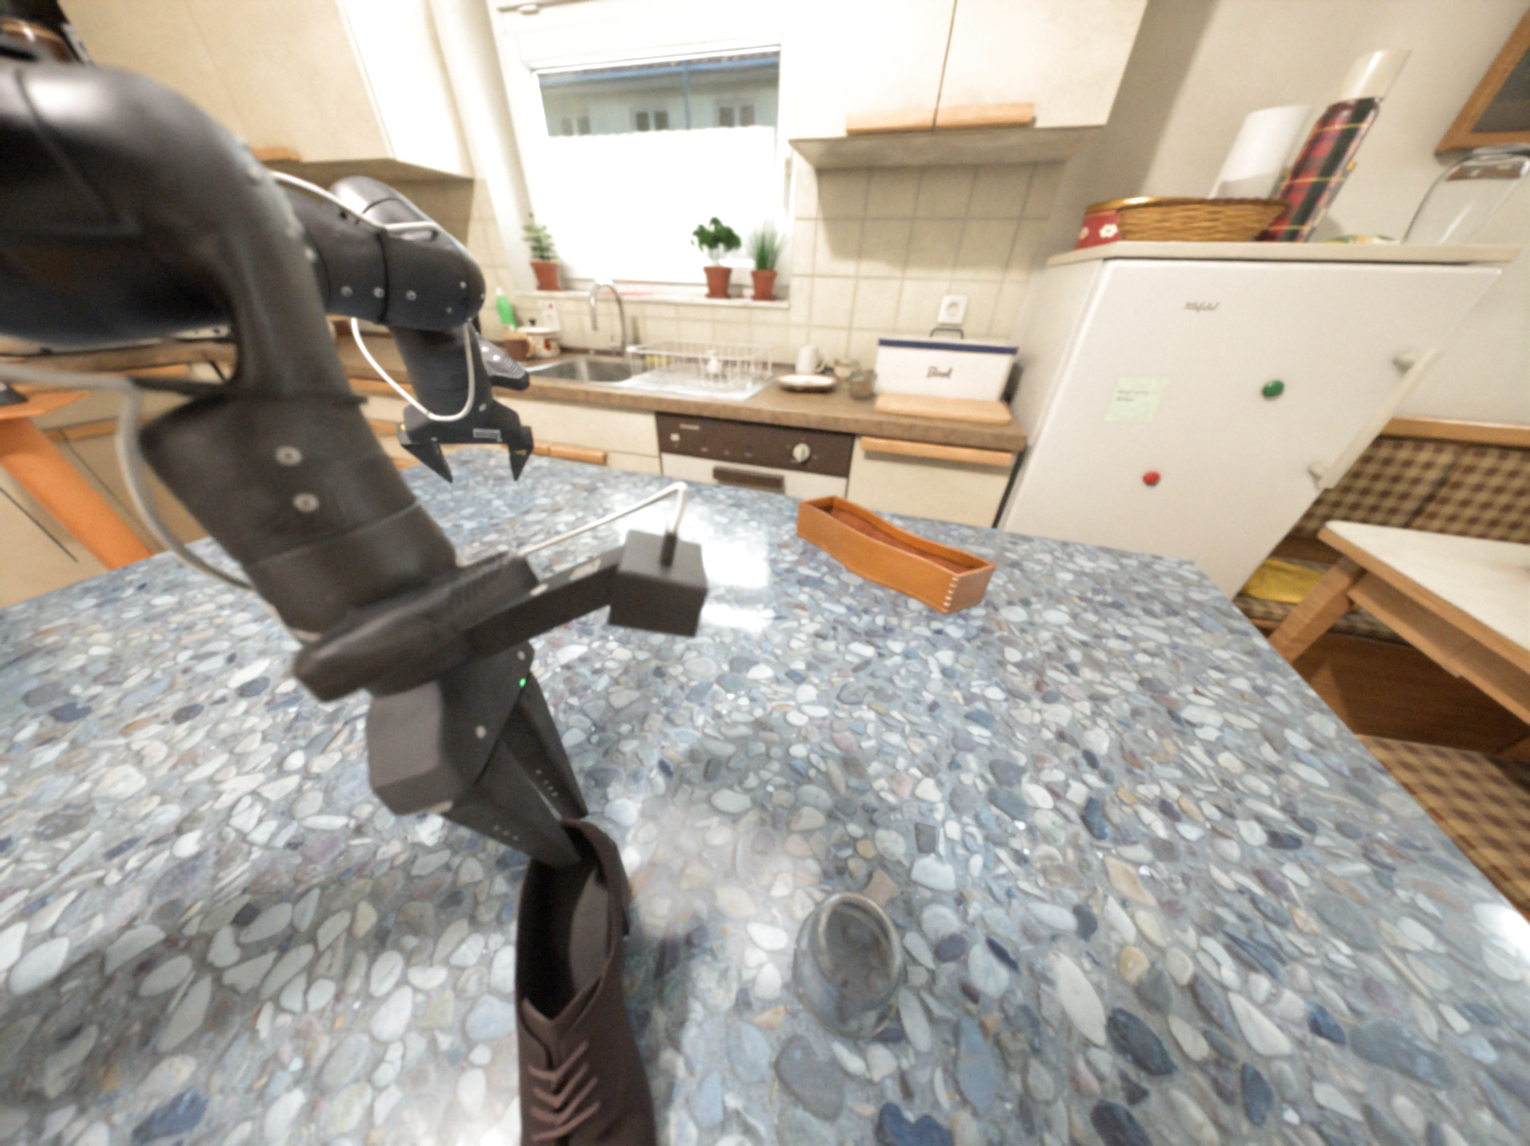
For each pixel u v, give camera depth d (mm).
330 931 356
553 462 1247
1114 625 707
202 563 184
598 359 1739
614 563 225
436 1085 290
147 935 351
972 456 1066
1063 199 1207
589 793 456
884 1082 296
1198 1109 290
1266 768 500
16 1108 278
